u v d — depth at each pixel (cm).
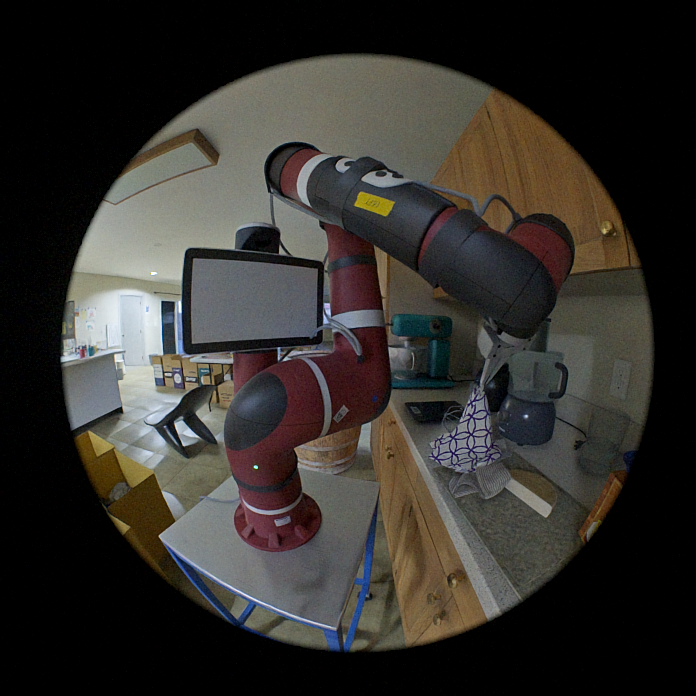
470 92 62.3
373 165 20.4
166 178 110.5
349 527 43.9
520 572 17.8
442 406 82.5
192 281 28.2
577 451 43.7
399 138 115.2
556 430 57.9
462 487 38.6
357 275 42.1
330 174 22.9
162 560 64.1
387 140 118.5
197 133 81.8
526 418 51.7
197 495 127.3
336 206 23.9
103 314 339.2
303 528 40.6
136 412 233.4
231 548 33.1
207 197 173.1
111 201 101.8
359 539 40.4
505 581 17.5
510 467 43.9
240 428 29.1
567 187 30.8
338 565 33.3
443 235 17.5
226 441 31.6
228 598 59.0
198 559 27.5
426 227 18.4
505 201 20.9
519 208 50.3
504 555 21.8
